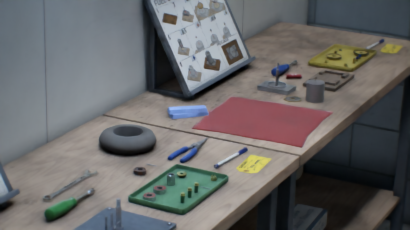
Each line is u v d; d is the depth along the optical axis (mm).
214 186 2532
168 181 2555
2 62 2576
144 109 3096
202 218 2395
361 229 3759
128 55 3122
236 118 3043
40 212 2400
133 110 3085
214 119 3028
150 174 2631
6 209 2410
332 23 4358
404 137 3961
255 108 3132
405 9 4197
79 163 2685
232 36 3481
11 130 2662
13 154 2689
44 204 2442
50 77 2775
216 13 3439
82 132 2899
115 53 3052
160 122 2994
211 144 2841
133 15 3105
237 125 2987
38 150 2762
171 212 2418
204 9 3383
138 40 3159
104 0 2945
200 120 3016
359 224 3799
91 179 2590
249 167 2692
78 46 2869
